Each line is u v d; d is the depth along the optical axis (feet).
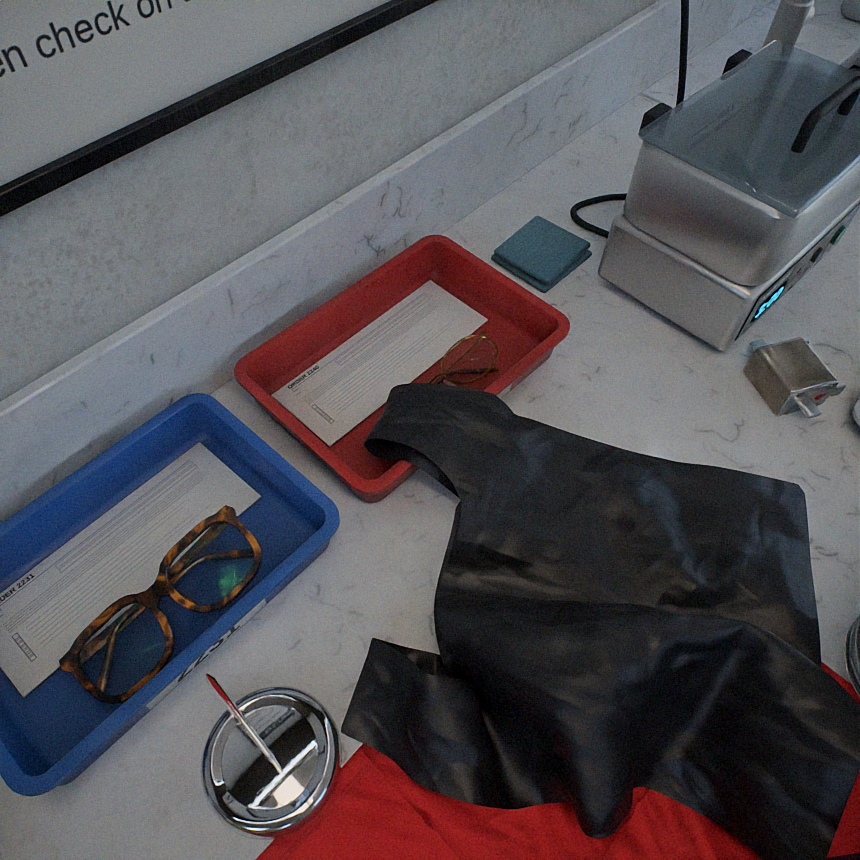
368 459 1.809
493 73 2.095
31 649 1.521
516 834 1.346
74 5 1.155
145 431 1.706
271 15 1.427
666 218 1.872
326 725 1.409
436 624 1.548
